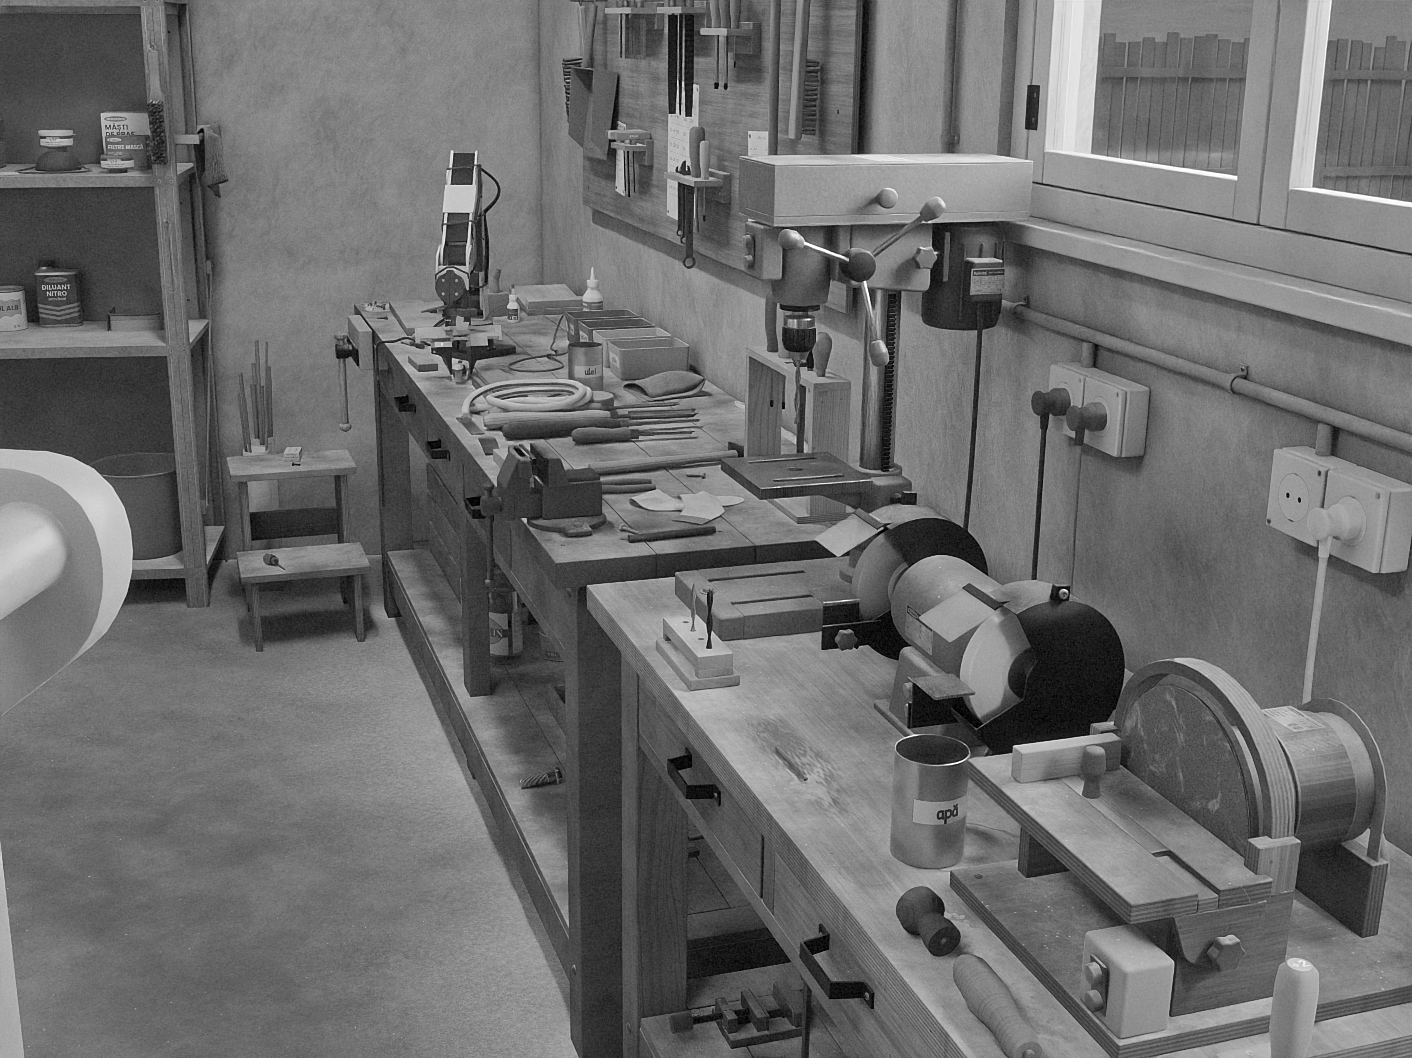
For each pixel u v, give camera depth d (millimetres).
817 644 2201
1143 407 2033
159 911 3181
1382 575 1664
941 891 1577
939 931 1453
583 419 3230
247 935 3103
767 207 2113
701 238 3536
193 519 4747
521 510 2573
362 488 5249
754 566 2400
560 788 3263
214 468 5163
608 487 2775
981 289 2205
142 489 4771
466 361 3837
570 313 4088
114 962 3005
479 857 3407
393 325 4277
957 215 2172
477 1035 2807
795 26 2822
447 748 3915
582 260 4644
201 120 4863
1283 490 1736
